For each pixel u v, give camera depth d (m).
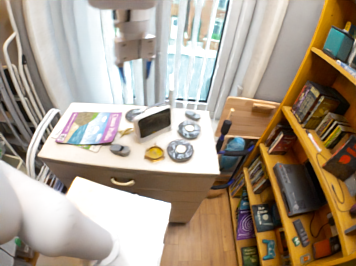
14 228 0.088
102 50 0.852
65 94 1.002
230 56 0.975
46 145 0.596
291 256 0.532
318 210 0.685
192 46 0.814
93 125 0.702
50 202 0.155
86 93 1.032
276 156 0.946
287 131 0.835
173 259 1.058
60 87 0.931
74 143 0.618
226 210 1.382
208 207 1.393
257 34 0.690
